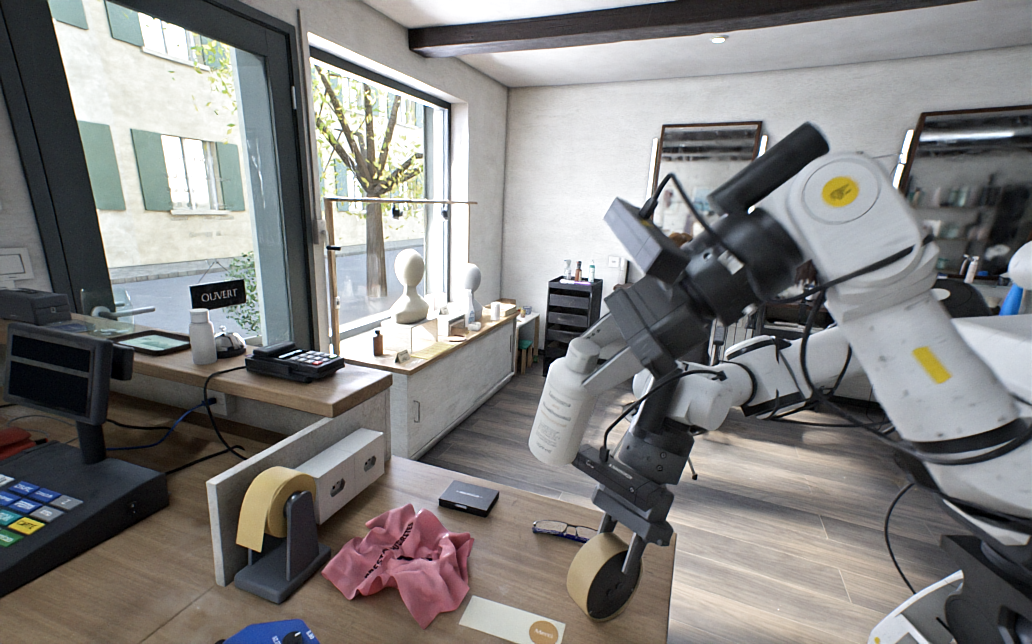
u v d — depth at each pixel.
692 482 2.731
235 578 0.738
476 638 0.673
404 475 1.045
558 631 0.688
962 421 0.388
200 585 0.752
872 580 2.105
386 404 1.064
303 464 0.853
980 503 0.424
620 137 4.115
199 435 1.242
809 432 3.415
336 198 2.464
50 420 1.246
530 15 2.668
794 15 2.336
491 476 2.698
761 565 2.140
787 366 0.865
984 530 0.682
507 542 0.856
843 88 3.516
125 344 1.146
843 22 2.719
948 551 0.767
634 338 0.454
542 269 4.631
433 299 3.386
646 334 0.447
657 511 0.671
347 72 2.767
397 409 2.623
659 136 4.003
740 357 0.858
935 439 0.401
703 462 2.947
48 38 1.495
